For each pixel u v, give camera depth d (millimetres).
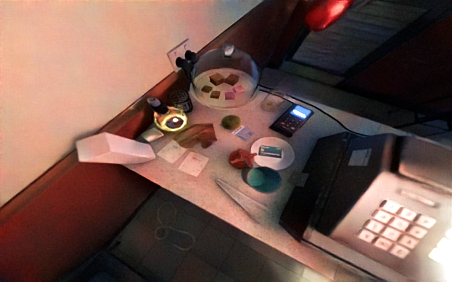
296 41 1404
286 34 1383
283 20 1115
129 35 264
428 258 218
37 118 229
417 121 1249
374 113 1536
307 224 275
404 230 225
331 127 481
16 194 277
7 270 381
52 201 360
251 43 841
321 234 267
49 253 491
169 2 287
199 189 395
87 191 450
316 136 466
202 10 372
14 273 411
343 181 288
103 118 330
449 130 1218
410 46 1079
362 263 248
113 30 239
